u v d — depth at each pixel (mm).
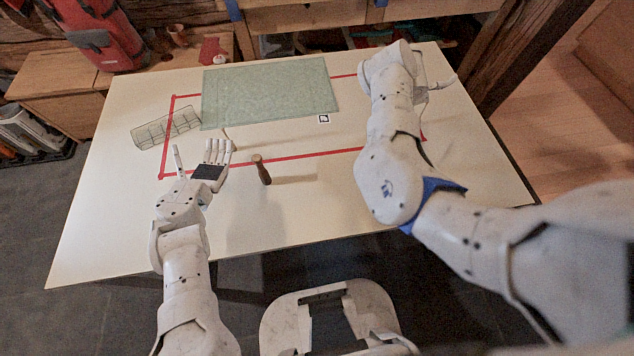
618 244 149
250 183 750
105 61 1252
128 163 781
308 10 1099
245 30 1122
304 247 1383
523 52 1314
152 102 903
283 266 1333
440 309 1241
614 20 1859
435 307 1245
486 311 1238
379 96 432
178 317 380
